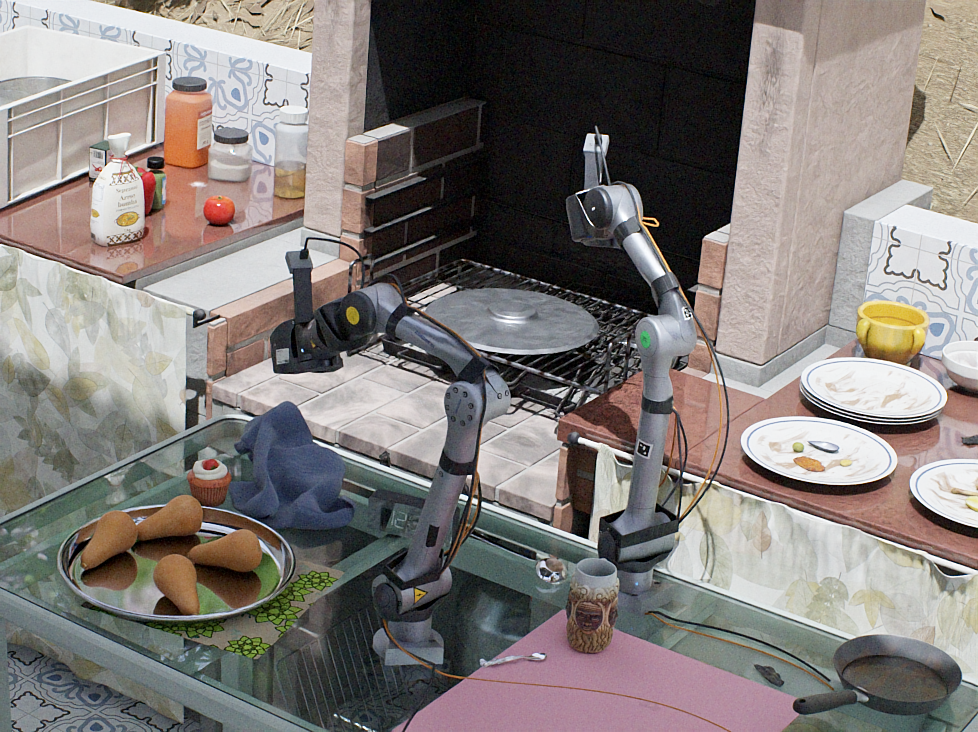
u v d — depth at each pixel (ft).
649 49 14.047
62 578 10.602
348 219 13.979
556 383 13.311
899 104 13.360
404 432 12.589
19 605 10.471
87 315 13.291
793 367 12.944
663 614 10.847
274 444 11.869
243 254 14.036
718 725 9.931
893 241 12.838
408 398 13.050
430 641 10.348
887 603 10.717
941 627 10.559
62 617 10.389
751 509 11.004
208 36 15.789
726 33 13.693
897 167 13.630
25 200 14.331
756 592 11.160
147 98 15.406
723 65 13.775
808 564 10.912
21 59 15.868
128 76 15.070
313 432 12.660
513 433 12.695
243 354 13.236
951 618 10.516
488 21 14.707
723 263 12.506
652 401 10.525
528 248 15.079
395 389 13.188
